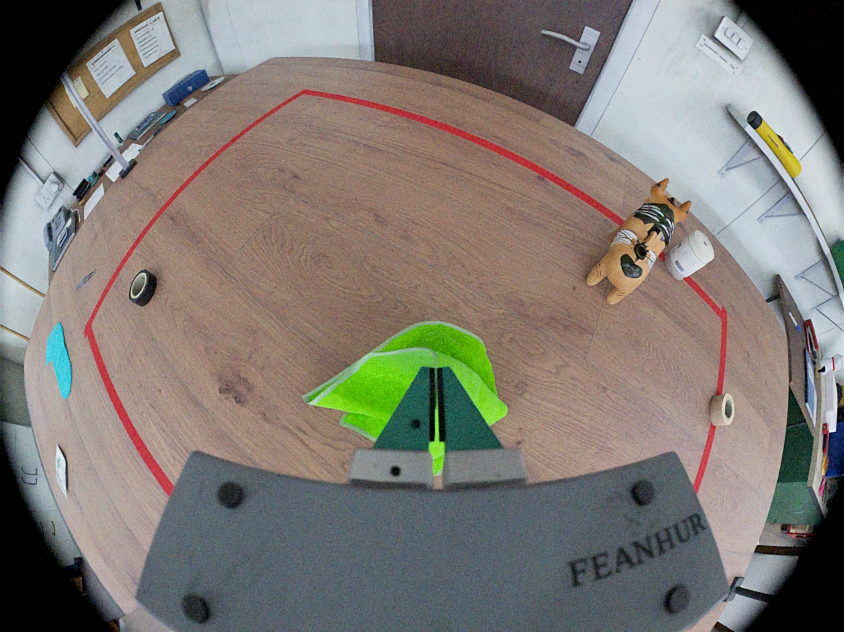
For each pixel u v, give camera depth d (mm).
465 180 339
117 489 163
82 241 287
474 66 628
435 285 284
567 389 255
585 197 350
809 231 224
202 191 322
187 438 210
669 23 192
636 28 265
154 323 248
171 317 252
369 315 269
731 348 286
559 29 395
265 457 216
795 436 326
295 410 234
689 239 268
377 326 266
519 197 335
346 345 258
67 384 187
